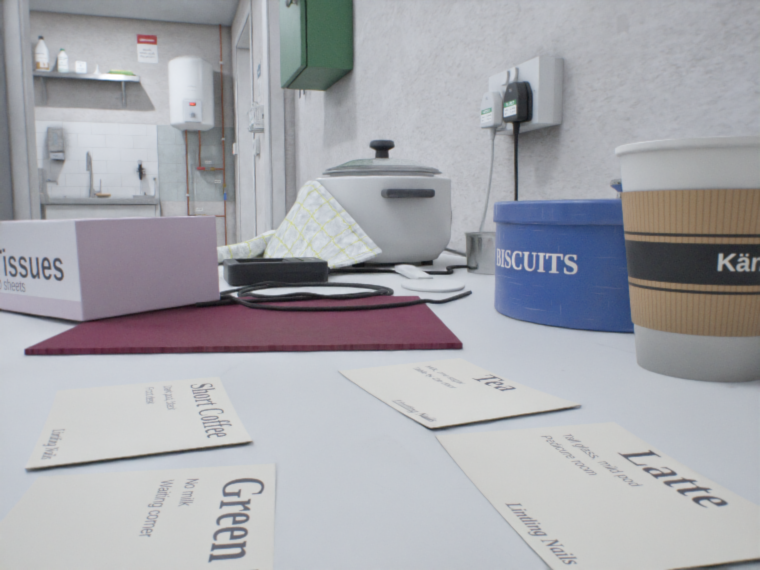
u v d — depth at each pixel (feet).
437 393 0.957
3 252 1.688
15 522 0.560
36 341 1.348
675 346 1.039
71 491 0.618
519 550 0.516
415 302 1.757
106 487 0.626
